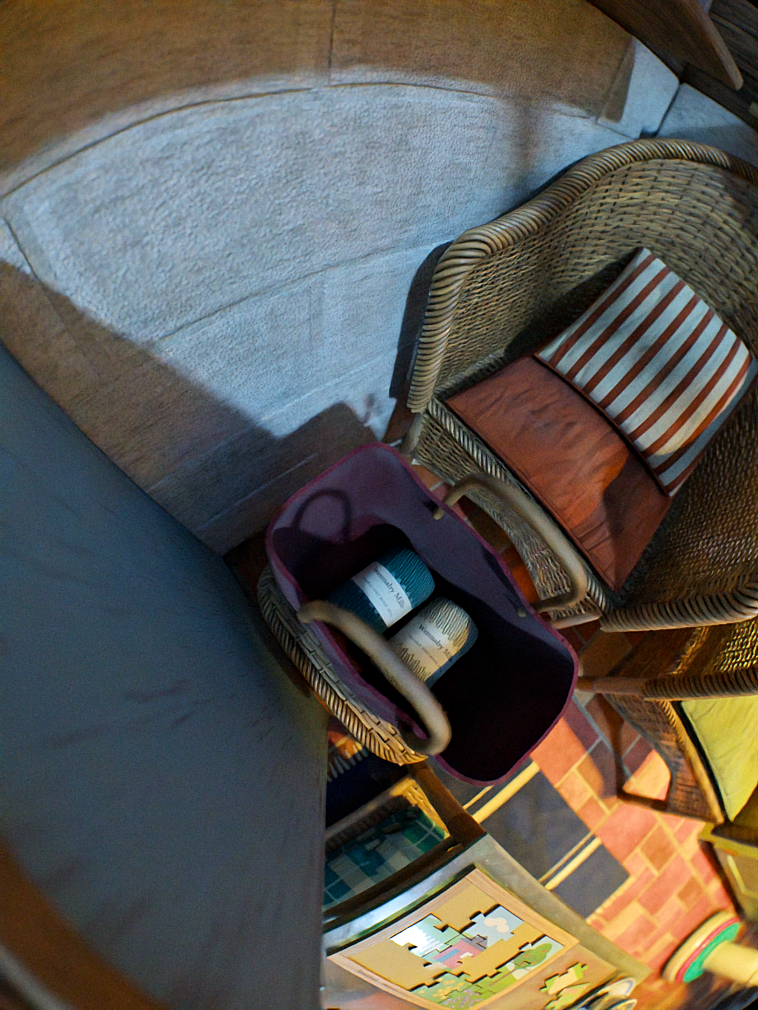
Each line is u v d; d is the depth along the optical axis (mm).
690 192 329
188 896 72
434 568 530
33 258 153
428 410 572
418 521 468
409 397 570
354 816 533
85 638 139
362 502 499
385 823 524
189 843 99
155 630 228
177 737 158
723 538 379
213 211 221
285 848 156
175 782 126
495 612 447
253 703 324
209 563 611
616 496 494
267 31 102
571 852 607
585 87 226
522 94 227
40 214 130
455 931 232
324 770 362
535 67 191
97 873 51
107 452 354
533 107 253
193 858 93
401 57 158
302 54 131
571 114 272
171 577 346
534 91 225
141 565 280
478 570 436
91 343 247
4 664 78
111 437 343
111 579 207
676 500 567
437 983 192
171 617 275
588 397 520
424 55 161
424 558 535
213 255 257
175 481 485
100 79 78
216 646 343
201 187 197
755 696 382
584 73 202
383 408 735
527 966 198
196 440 450
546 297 570
